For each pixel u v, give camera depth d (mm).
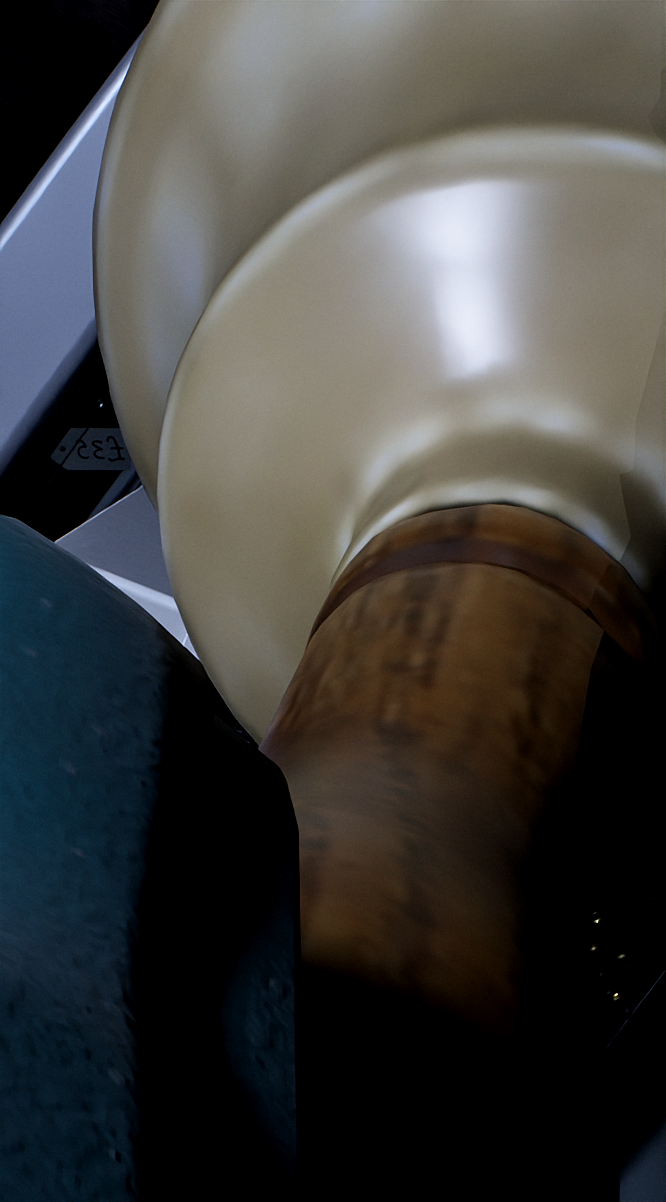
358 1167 80
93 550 258
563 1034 94
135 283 195
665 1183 983
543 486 135
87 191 384
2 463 395
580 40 156
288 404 147
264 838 63
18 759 56
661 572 137
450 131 145
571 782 117
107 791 57
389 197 144
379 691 116
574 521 134
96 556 256
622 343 141
